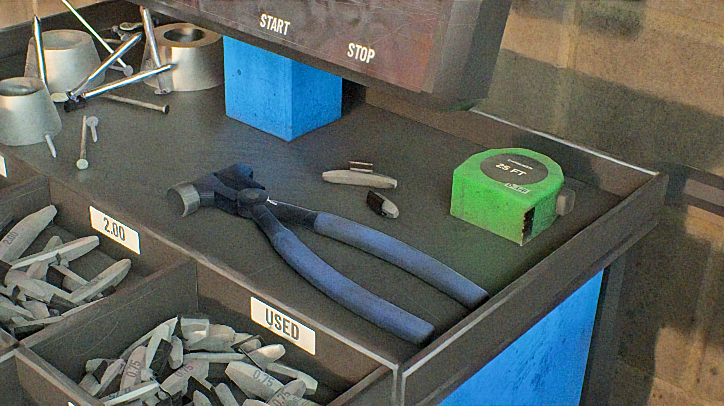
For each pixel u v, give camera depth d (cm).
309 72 82.0
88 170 77.8
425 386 54.7
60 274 61.3
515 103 112.2
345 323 61.4
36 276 61.7
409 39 62.9
